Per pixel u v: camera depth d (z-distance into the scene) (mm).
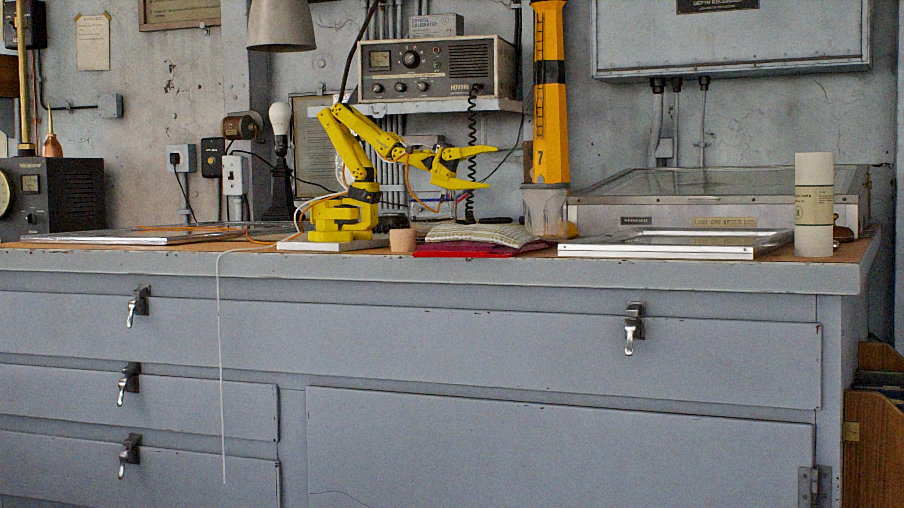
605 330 1600
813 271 1443
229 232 2175
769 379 1507
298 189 3024
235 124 2887
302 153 3009
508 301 1670
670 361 1563
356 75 2927
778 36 2299
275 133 2863
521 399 1673
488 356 1681
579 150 2685
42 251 2005
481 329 1682
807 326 1481
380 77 2533
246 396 1876
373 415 1768
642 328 1574
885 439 1525
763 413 1523
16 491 2121
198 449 1939
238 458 1894
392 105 2486
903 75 2296
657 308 1574
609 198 2061
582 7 2654
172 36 3169
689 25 2374
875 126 2400
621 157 2643
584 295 1618
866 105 2404
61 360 2058
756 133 2506
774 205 1938
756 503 1523
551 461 1646
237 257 1825
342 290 1791
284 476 1867
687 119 2569
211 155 3108
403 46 2514
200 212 3176
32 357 2088
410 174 2883
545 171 2442
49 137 3097
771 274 1466
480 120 2788
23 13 3179
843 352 1526
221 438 1916
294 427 1851
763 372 1510
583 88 2669
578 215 2090
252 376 1879
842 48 2248
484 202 2801
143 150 3245
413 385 1749
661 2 2395
